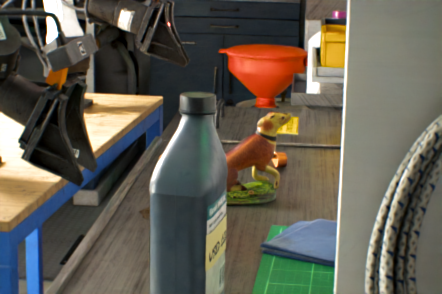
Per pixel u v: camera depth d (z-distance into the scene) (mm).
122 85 5716
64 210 4586
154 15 1920
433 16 890
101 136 1921
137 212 1498
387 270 888
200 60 5309
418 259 939
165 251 1045
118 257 1299
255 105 3392
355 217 935
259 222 1462
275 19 5240
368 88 909
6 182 1579
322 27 2465
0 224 1383
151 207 1044
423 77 902
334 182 1693
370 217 934
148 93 5713
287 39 5246
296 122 2141
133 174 1666
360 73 906
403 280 904
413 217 887
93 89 4558
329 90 2824
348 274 948
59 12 2109
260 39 5259
